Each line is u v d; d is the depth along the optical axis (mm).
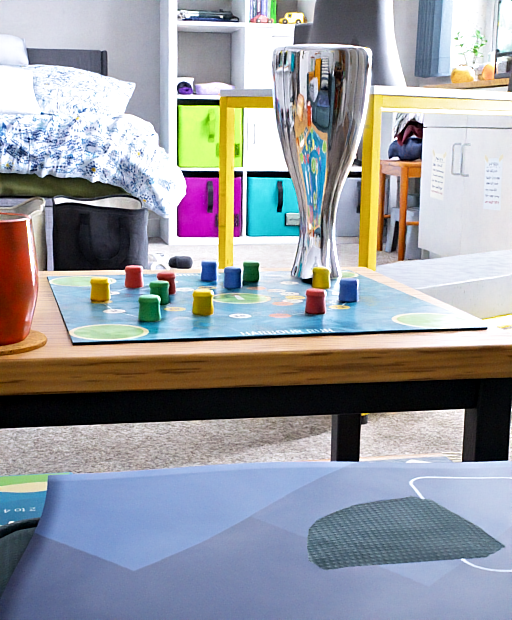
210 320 879
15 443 1929
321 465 458
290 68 1069
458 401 829
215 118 5010
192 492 422
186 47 5331
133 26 5261
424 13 5097
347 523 393
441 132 4224
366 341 814
